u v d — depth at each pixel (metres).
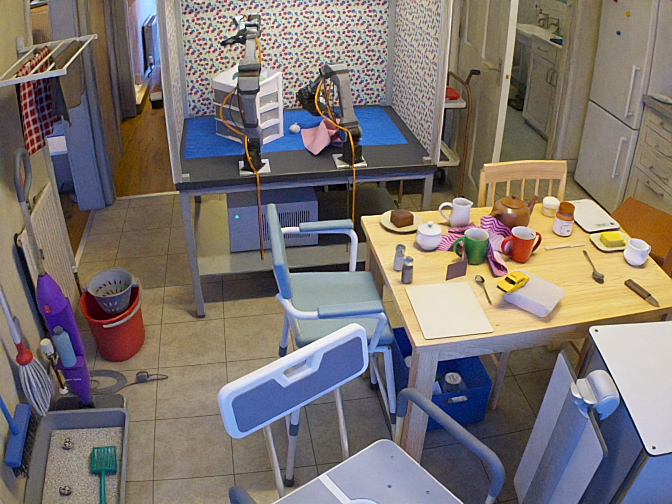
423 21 2.508
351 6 2.874
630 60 3.175
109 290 2.650
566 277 1.834
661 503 1.256
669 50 3.002
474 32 3.267
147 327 2.739
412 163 2.563
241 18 2.421
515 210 1.966
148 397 2.366
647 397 1.222
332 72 2.394
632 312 1.682
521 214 1.964
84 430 2.150
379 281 2.216
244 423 1.336
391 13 2.902
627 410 1.200
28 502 1.743
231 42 2.497
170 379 2.460
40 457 1.965
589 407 1.245
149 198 3.815
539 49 4.502
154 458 2.104
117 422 2.179
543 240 2.020
